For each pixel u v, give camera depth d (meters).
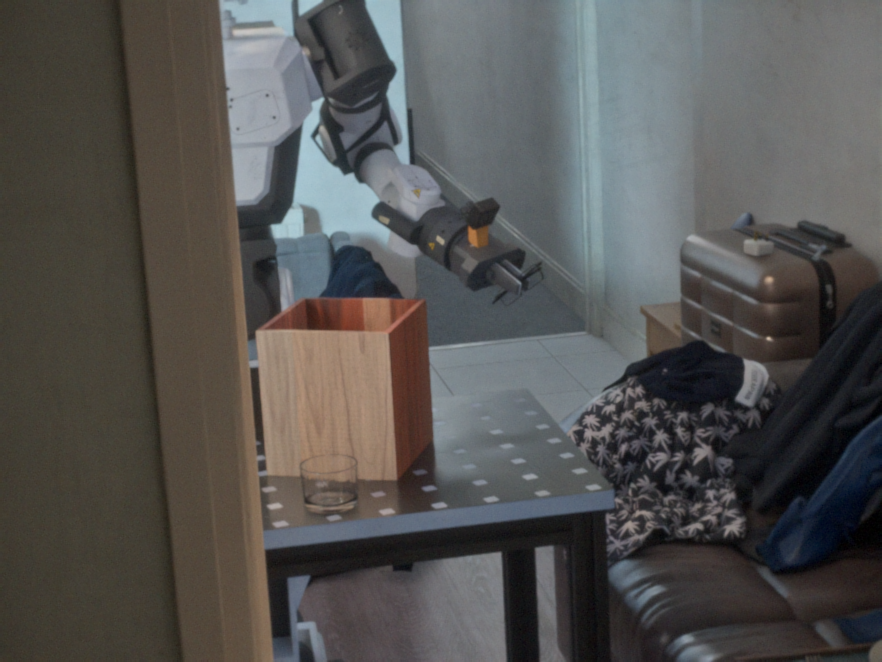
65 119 1.403
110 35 1.395
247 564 1.503
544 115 7.053
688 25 5.306
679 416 3.612
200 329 1.450
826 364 3.470
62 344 1.443
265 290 3.082
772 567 3.248
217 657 1.509
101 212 1.425
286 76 2.962
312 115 5.142
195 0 1.390
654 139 5.729
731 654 2.909
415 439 2.844
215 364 1.459
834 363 3.418
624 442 3.597
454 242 3.042
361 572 4.562
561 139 6.839
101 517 1.482
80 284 1.435
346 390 2.742
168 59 1.389
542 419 3.003
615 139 6.147
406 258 5.288
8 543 1.473
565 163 6.816
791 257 4.174
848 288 4.121
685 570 3.240
